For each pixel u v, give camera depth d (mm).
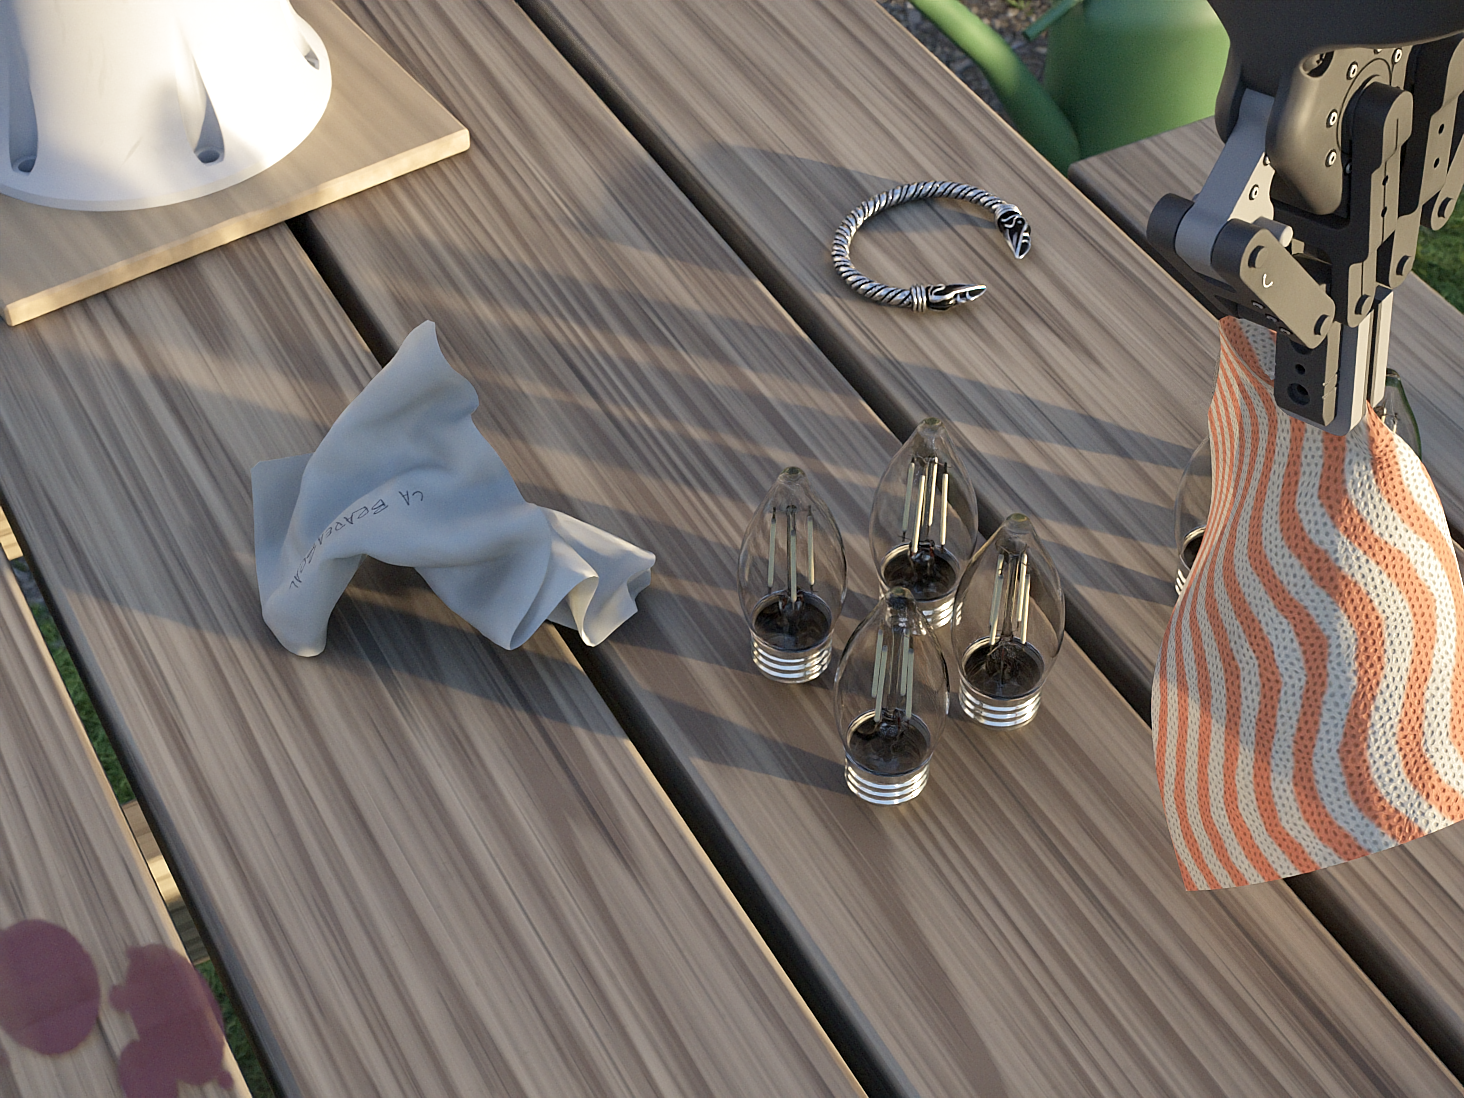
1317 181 527
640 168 983
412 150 976
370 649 794
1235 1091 672
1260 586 632
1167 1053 681
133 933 714
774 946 734
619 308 919
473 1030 688
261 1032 690
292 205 955
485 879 727
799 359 897
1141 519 833
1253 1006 692
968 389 883
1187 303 917
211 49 936
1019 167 980
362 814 745
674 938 711
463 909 719
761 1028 688
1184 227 519
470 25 1059
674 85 1023
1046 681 782
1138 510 837
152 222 942
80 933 714
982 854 732
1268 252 519
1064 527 831
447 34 1054
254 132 961
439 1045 685
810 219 956
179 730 770
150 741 767
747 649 793
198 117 951
